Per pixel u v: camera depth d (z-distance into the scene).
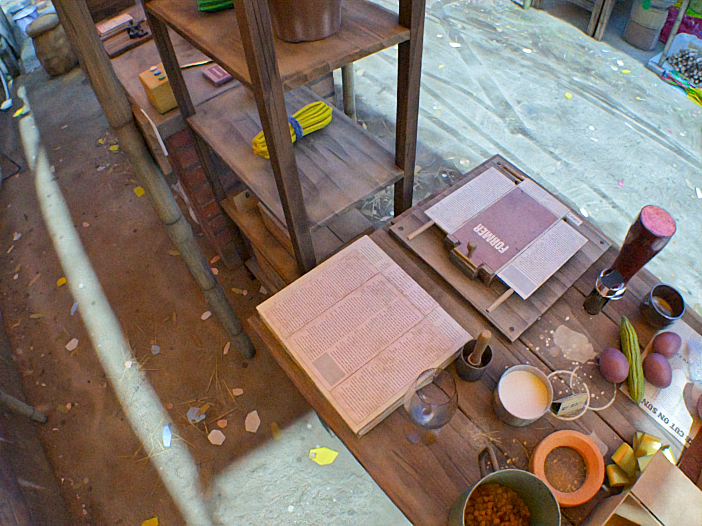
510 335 0.890
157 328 1.794
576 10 3.377
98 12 1.644
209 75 1.301
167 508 1.416
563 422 0.808
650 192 2.189
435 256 0.992
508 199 1.028
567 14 3.315
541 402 0.792
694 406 0.808
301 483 1.477
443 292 0.963
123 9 1.717
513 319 0.908
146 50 1.465
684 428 0.786
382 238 1.040
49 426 1.551
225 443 1.548
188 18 0.801
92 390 1.643
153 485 1.457
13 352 1.720
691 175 2.274
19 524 1.049
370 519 1.413
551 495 0.610
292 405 1.626
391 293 0.920
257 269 1.774
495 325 0.903
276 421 1.594
